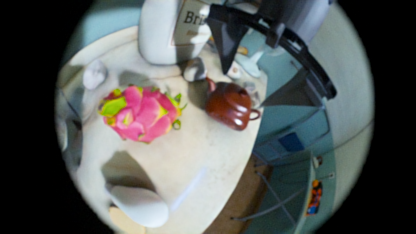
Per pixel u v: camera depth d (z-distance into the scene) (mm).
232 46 97
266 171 1196
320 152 556
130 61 160
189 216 72
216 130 186
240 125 157
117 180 52
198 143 155
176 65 227
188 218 68
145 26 102
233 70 279
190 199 94
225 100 151
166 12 91
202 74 205
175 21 113
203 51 335
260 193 922
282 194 641
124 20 103
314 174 414
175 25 120
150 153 109
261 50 364
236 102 147
